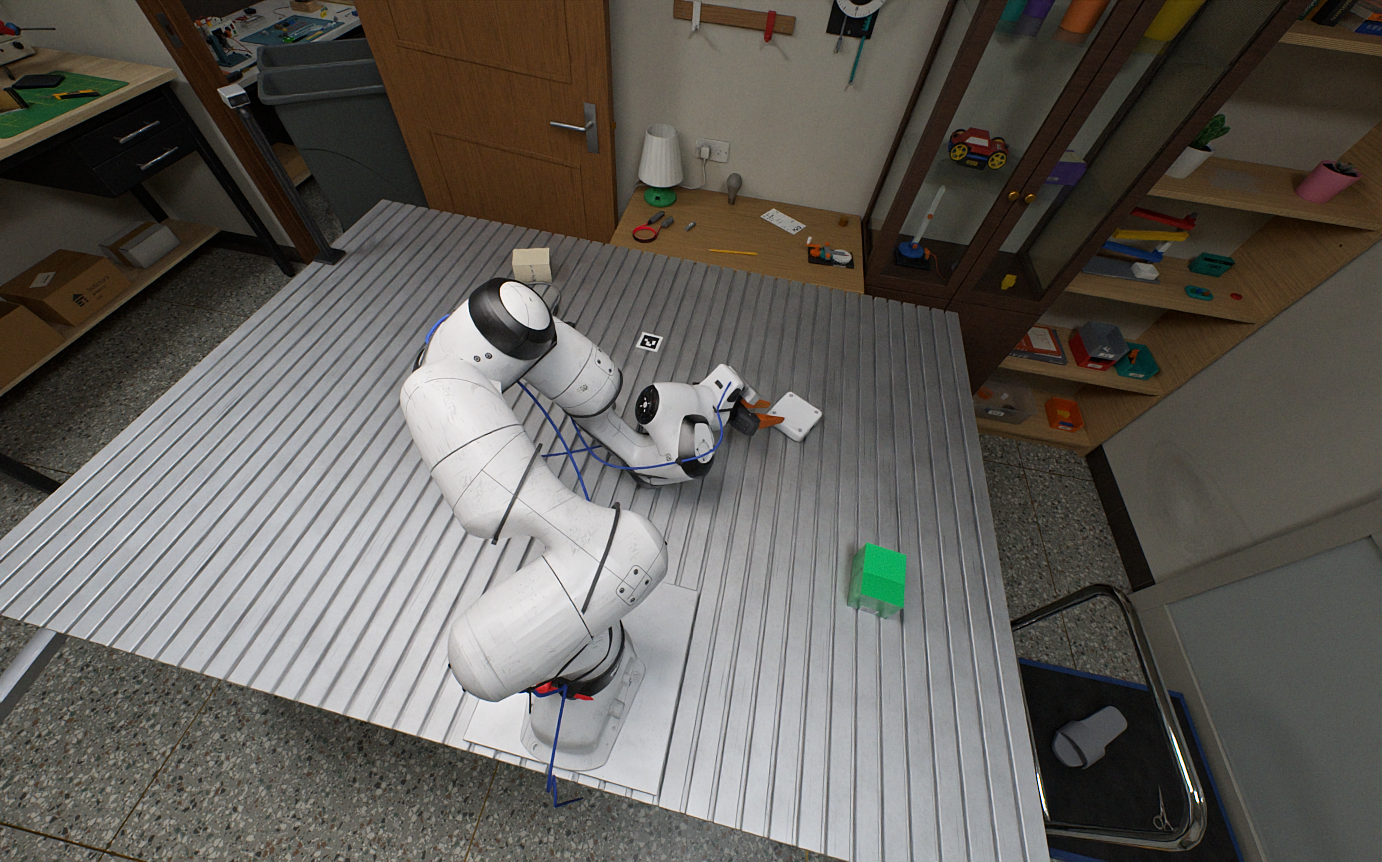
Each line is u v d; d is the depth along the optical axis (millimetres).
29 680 1432
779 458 1088
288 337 1201
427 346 602
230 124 2061
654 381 1211
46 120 1563
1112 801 1303
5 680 1422
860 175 1717
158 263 2207
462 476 499
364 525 936
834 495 1042
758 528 986
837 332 1342
